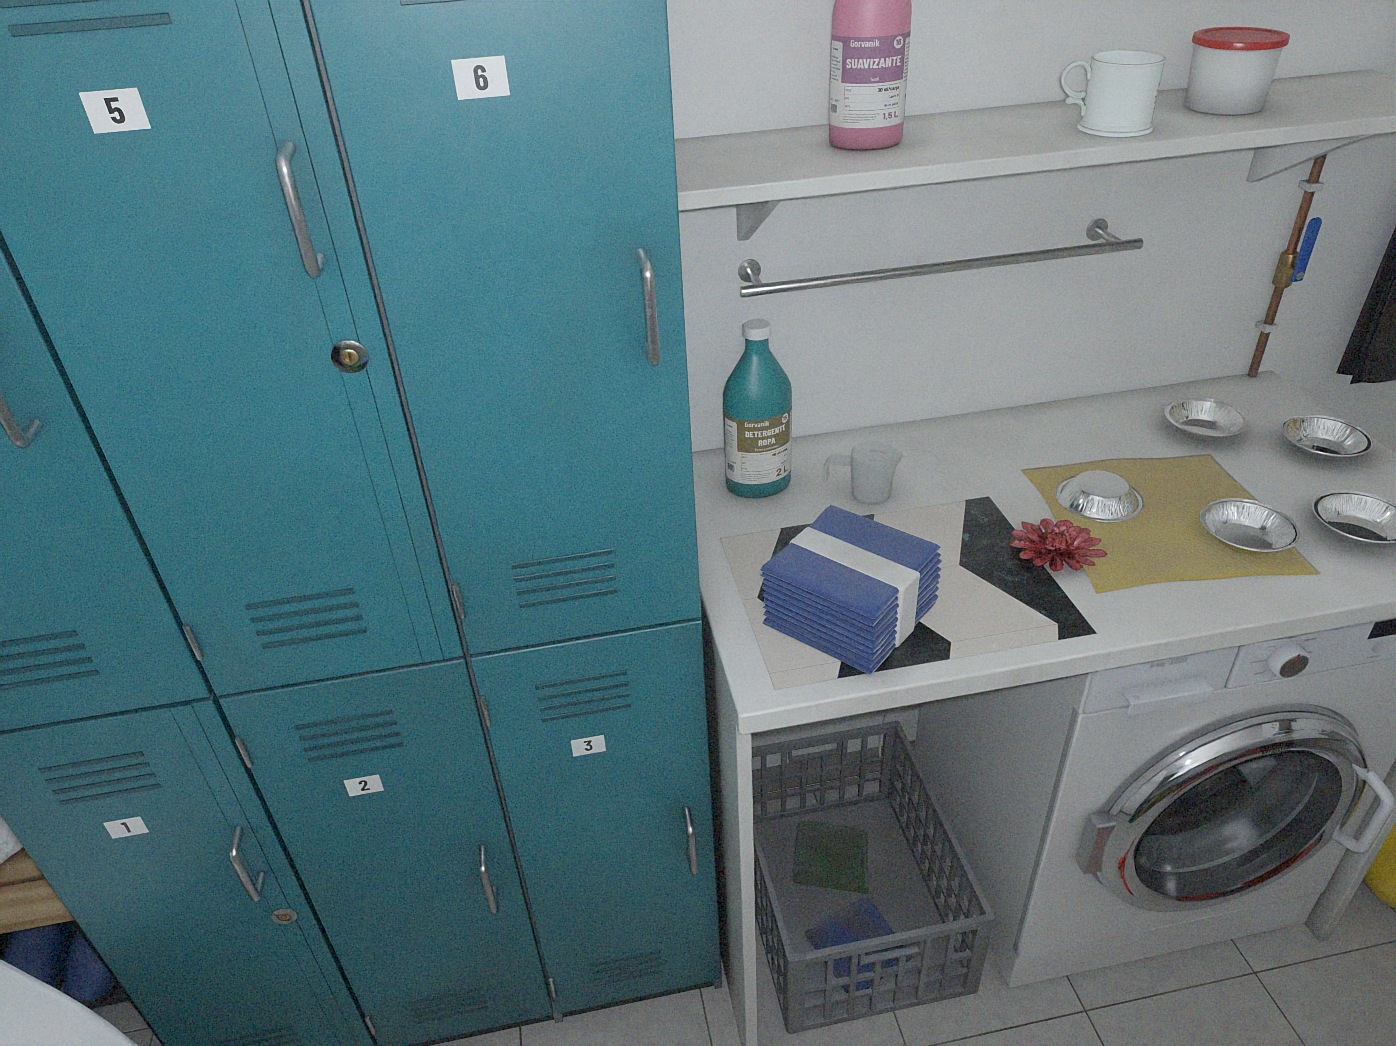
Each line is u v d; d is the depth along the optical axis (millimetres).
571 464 1093
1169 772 1441
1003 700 1625
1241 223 1597
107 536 1036
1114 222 1553
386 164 881
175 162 848
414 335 975
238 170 861
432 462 1059
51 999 1358
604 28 852
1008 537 1408
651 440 1095
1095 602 1288
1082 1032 1735
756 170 1213
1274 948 1843
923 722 2039
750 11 1281
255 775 1267
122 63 800
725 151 1287
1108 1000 1779
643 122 902
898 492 1514
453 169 894
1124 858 1518
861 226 1477
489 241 937
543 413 1051
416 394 1011
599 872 1514
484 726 1324
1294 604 1267
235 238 892
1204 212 1573
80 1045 1343
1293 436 1576
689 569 1209
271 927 1442
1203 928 1799
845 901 1951
